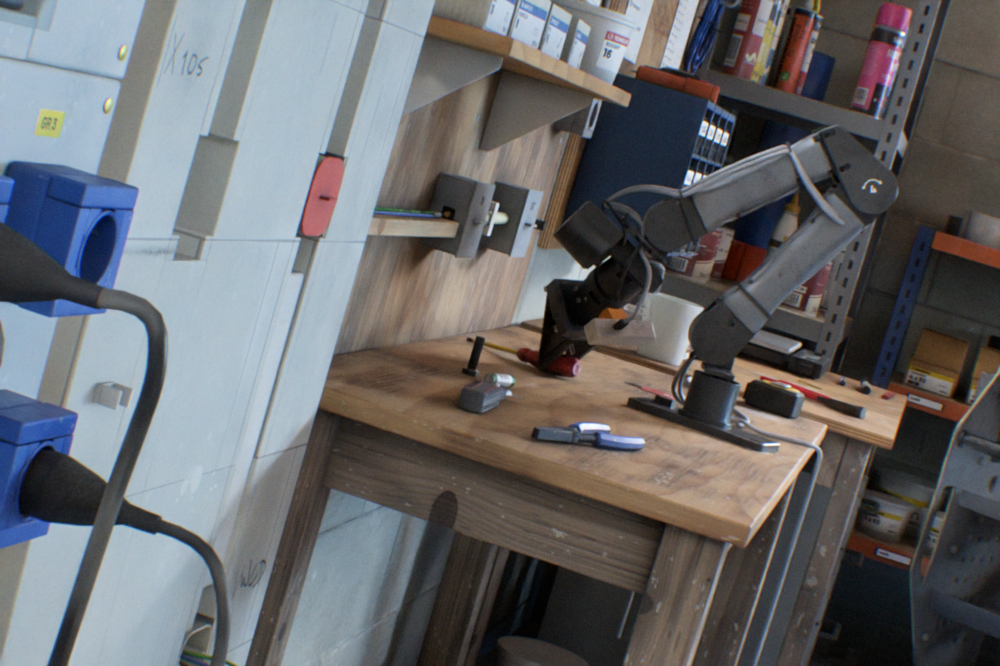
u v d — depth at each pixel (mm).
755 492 2132
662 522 1967
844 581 5202
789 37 4546
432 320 2641
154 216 1409
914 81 4048
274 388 1807
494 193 2741
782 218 4578
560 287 2583
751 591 2992
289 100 1603
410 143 2285
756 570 2989
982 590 3959
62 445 1077
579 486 1941
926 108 5105
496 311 3004
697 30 3935
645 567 1972
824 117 4093
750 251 4816
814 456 3826
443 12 1987
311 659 2647
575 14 2531
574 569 1988
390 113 1880
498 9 2021
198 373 1595
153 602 1655
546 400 2376
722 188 2489
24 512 1053
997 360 4807
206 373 1613
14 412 1039
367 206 1902
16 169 1015
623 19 2547
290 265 1735
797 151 2482
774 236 4573
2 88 985
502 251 2742
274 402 1810
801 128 4690
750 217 5038
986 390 3687
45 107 1038
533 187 2988
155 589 1651
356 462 2033
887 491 4965
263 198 1616
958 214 5100
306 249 1795
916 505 4943
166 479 1597
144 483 1552
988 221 4706
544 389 2471
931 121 5104
